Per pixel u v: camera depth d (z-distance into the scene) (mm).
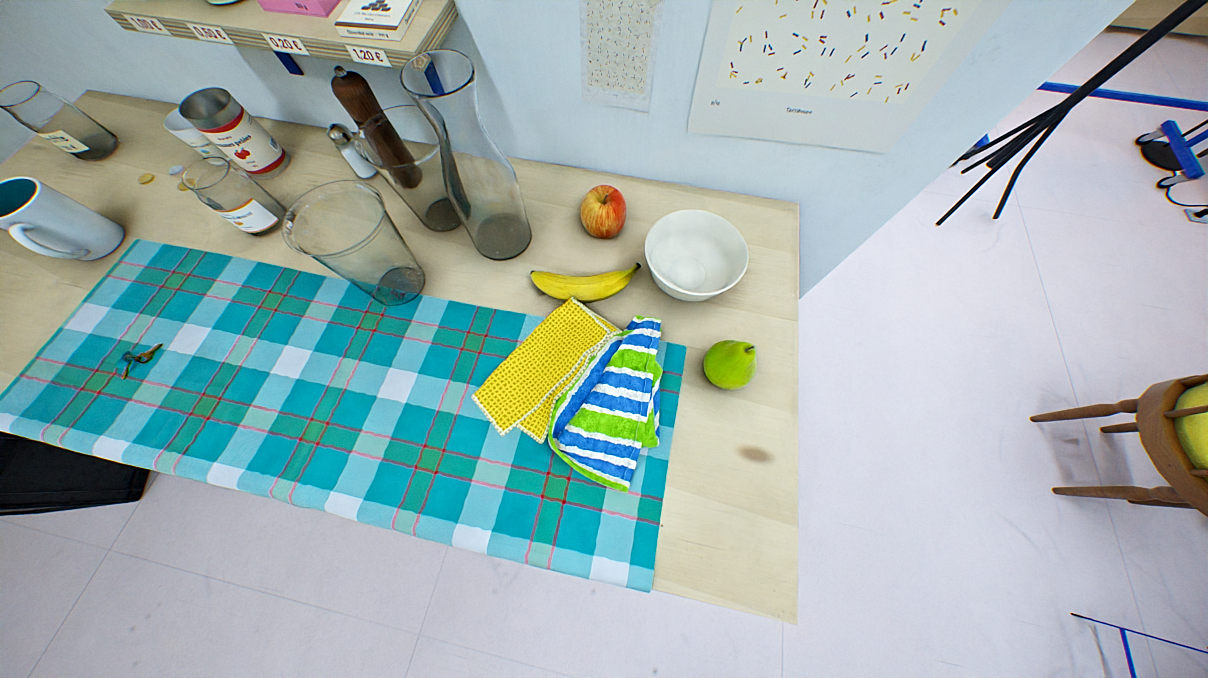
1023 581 1243
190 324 512
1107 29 2462
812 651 1170
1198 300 1663
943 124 456
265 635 1184
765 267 550
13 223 472
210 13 421
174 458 439
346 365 488
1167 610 1212
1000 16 356
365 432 455
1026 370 1533
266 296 529
